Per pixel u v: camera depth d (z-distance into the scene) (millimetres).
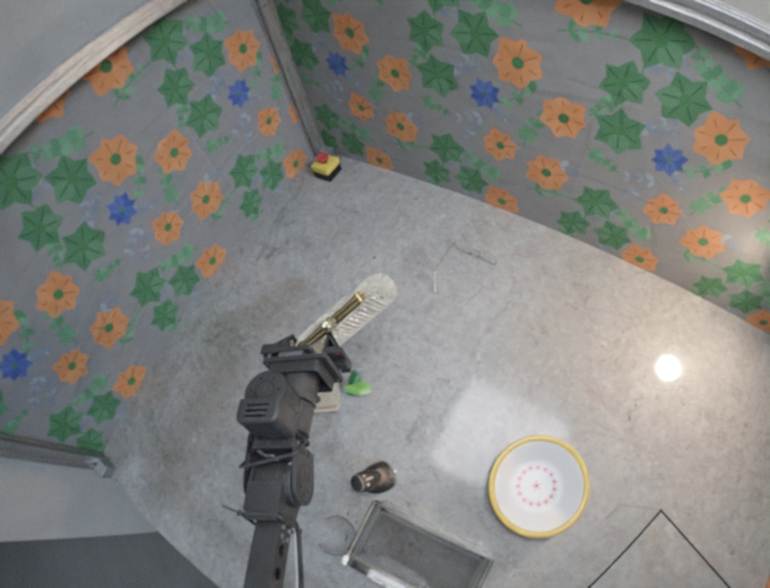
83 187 519
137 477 748
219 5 581
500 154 876
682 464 784
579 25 512
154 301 812
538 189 924
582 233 989
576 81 614
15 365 483
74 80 387
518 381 865
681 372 872
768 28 352
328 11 660
